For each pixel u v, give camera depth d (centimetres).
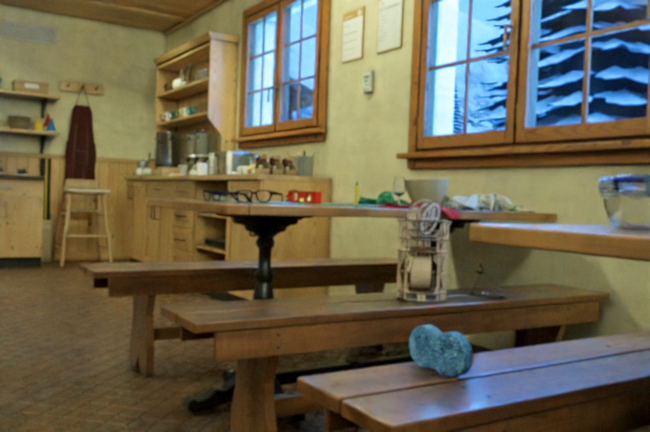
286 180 409.9
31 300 437.4
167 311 180.3
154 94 715.3
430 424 98.3
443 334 123.0
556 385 119.0
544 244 94.0
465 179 324.3
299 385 116.9
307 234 420.0
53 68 659.4
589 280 263.6
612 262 255.1
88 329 355.2
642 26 245.4
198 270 276.6
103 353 305.3
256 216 237.1
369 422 99.0
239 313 177.5
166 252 551.3
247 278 289.5
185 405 227.3
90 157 677.9
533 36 288.8
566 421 116.3
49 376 265.5
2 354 296.5
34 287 493.1
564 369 130.8
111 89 690.7
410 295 223.2
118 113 695.7
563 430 115.9
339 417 120.9
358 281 322.3
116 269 262.5
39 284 508.3
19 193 599.5
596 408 120.8
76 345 318.9
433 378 120.4
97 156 686.3
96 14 656.0
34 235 608.0
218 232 509.8
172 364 290.7
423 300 208.2
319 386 112.5
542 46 283.6
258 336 172.1
